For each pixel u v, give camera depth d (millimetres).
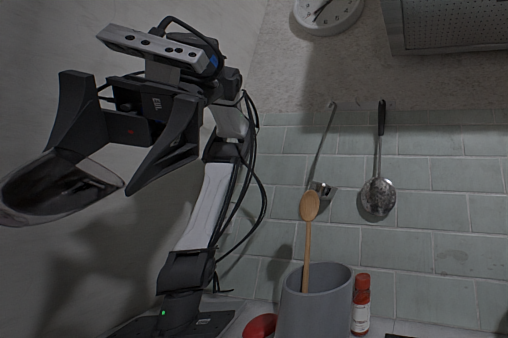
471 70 649
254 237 582
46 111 356
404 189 562
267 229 583
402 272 502
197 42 295
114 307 431
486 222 507
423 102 639
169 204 529
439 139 591
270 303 518
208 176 482
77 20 391
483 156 559
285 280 334
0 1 318
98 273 410
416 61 690
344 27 765
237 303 489
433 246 509
